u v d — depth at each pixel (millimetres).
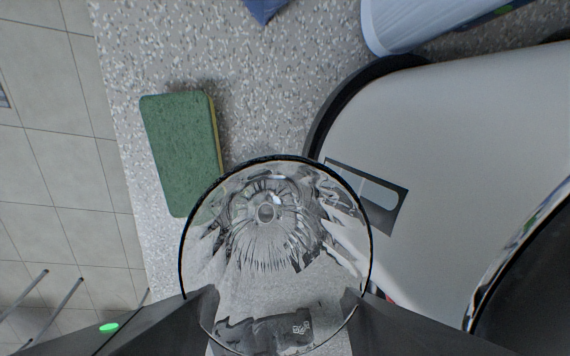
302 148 236
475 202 80
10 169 983
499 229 73
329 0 182
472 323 83
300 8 183
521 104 77
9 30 775
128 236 1181
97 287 1321
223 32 187
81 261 1230
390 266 126
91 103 893
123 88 199
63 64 829
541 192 65
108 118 922
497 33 202
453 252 86
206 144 199
